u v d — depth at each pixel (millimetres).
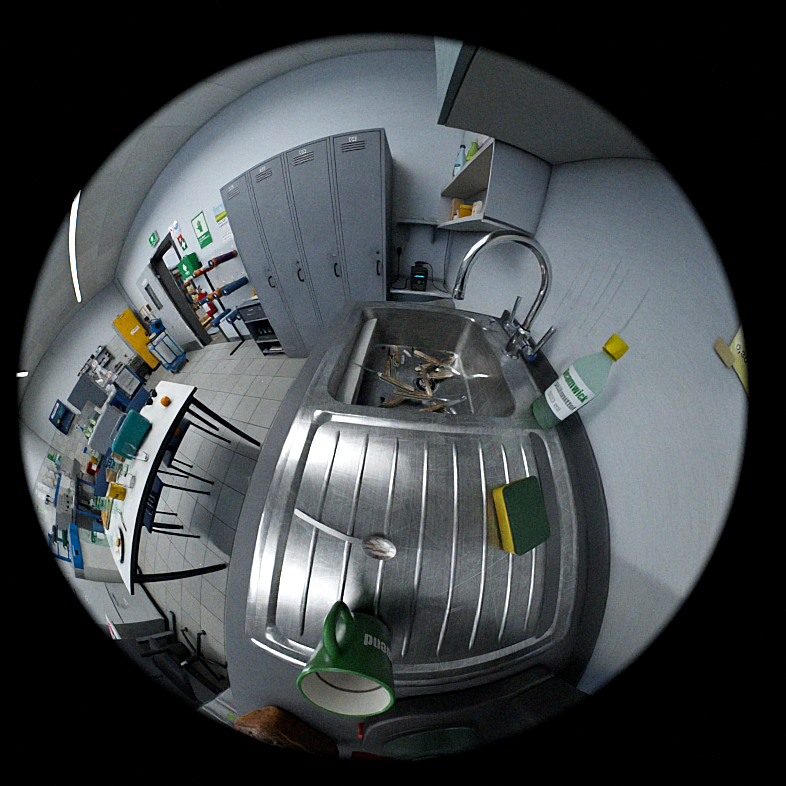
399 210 802
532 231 215
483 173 205
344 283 996
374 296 1068
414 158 423
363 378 496
